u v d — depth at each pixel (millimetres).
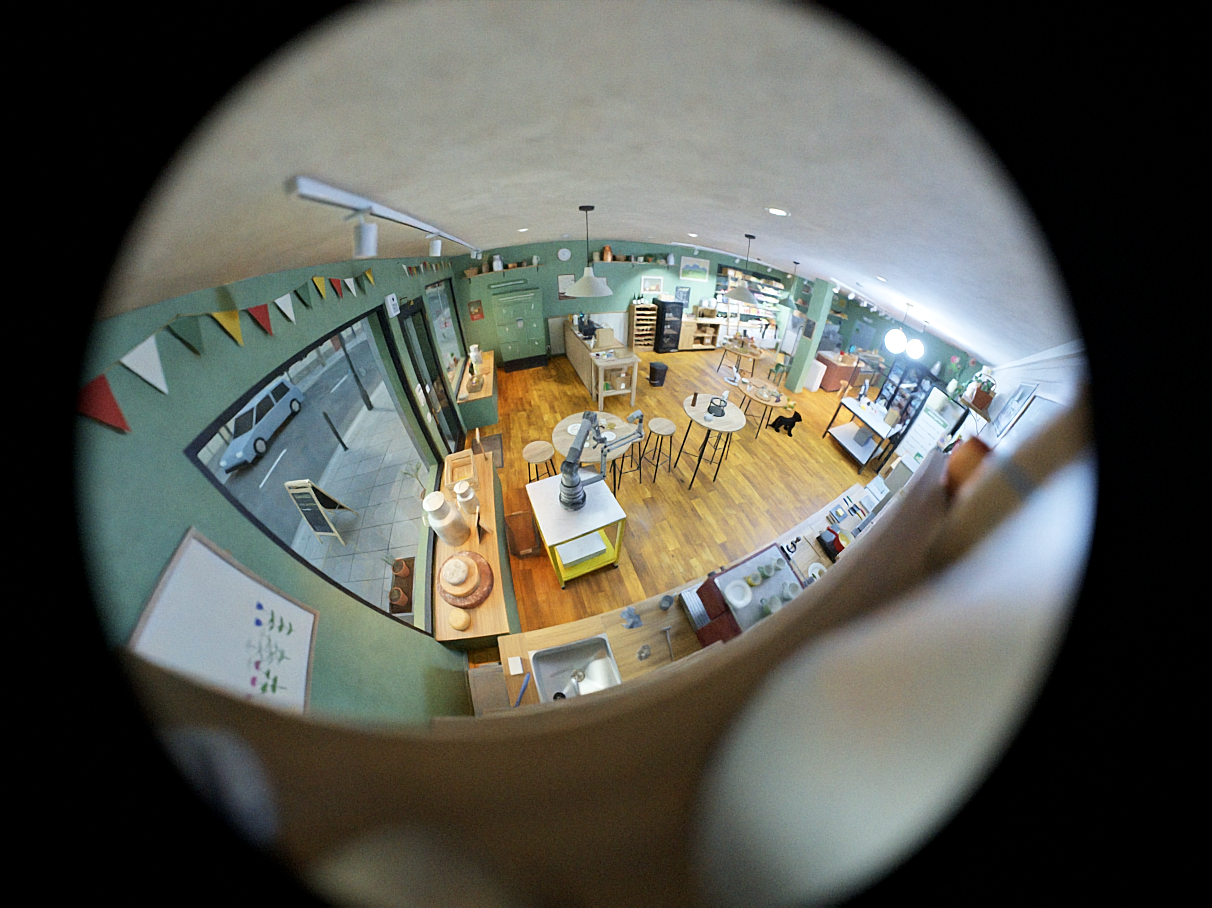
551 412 4448
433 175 385
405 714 776
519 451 3755
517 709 622
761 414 4347
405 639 1124
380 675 780
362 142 146
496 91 139
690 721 97
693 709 102
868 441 3266
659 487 3193
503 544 2448
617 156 428
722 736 86
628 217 1518
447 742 85
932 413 1788
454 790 63
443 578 1681
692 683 114
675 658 1121
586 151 399
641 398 4706
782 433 3926
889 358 5241
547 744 92
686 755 81
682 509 2936
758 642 125
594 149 387
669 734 93
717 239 2189
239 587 302
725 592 946
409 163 280
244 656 225
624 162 469
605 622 1307
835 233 570
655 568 2439
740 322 6579
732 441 3787
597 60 95
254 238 191
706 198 731
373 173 255
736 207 755
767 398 3370
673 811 56
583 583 2365
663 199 875
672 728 95
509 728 98
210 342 251
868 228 359
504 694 1204
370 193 338
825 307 3525
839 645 77
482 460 2835
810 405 4682
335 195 243
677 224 1625
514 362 5620
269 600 397
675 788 67
